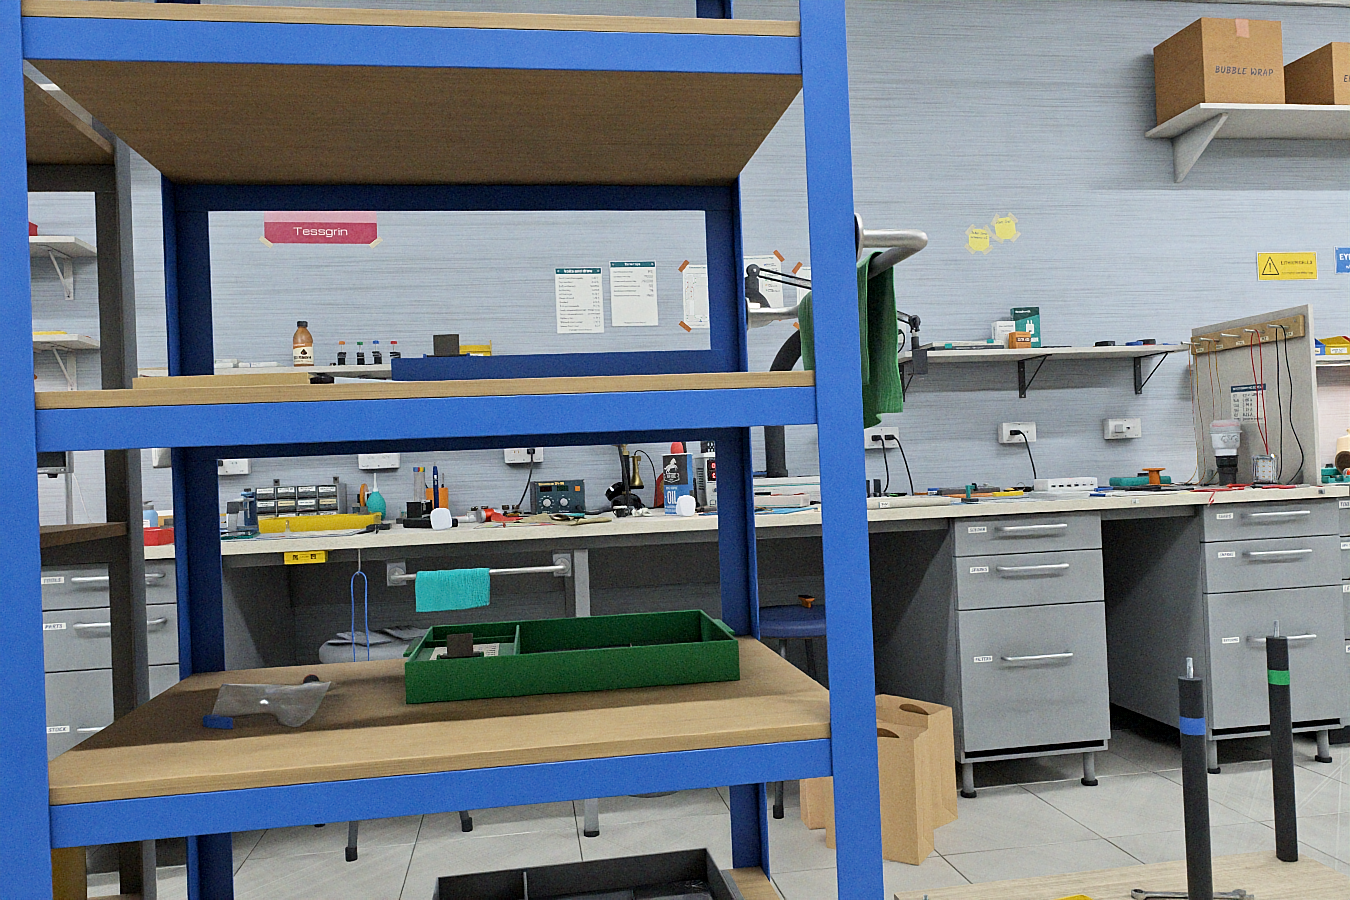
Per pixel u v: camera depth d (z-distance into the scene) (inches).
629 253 129.12
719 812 102.73
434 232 125.35
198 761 27.50
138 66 29.17
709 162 40.77
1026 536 103.49
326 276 123.24
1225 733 107.97
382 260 124.31
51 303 118.34
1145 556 116.83
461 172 40.71
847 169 29.03
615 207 43.45
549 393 27.76
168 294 39.57
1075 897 46.64
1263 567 107.65
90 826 25.74
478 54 27.59
